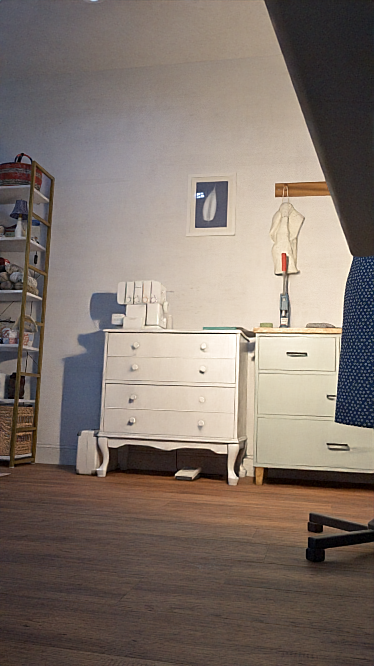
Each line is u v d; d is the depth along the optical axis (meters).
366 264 1.772
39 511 2.194
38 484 2.896
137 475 3.413
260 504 2.546
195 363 3.272
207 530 1.970
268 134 3.868
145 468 3.729
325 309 3.643
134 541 1.773
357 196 0.198
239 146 3.898
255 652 1.000
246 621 1.143
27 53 4.019
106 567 1.481
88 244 4.029
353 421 1.719
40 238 4.110
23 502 2.373
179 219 3.917
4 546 1.653
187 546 1.735
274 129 3.864
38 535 1.804
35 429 3.849
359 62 0.122
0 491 2.632
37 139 4.219
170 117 4.028
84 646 0.998
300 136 3.821
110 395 3.349
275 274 3.736
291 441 3.149
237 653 0.993
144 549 1.680
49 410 3.928
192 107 4.004
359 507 2.566
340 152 0.165
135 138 4.061
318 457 3.109
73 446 3.854
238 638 1.057
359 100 0.137
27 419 3.952
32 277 4.083
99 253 4.003
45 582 1.340
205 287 3.819
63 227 4.085
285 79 3.894
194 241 3.876
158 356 3.321
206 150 3.942
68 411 3.900
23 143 4.238
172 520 2.118
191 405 3.246
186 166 3.957
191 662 0.951
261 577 1.445
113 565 1.502
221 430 3.194
